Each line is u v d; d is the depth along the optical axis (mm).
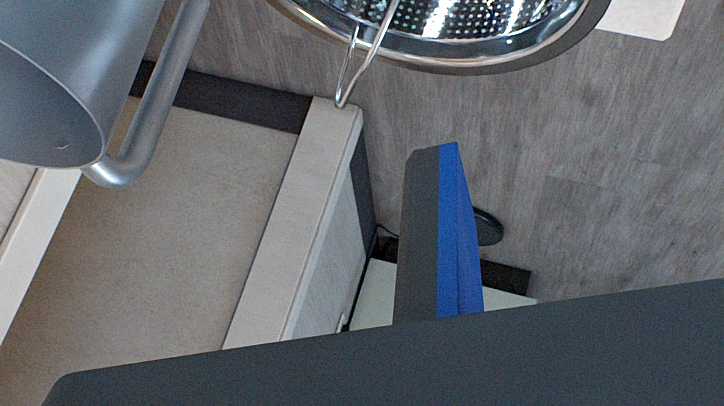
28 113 373
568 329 101
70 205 2387
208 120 2464
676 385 92
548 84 2094
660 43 1856
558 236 2799
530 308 105
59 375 2201
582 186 2475
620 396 92
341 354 106
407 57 356
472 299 145
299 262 2258
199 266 2291
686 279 2810
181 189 2384
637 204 2477
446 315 123
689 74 1919
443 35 358
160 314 2246
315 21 353
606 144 2252
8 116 373
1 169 918
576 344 99
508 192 2632
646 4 398
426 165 160
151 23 337
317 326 2595
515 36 338
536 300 3039
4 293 956
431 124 2411
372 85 2321
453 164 158
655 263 2772
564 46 320
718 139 2099
